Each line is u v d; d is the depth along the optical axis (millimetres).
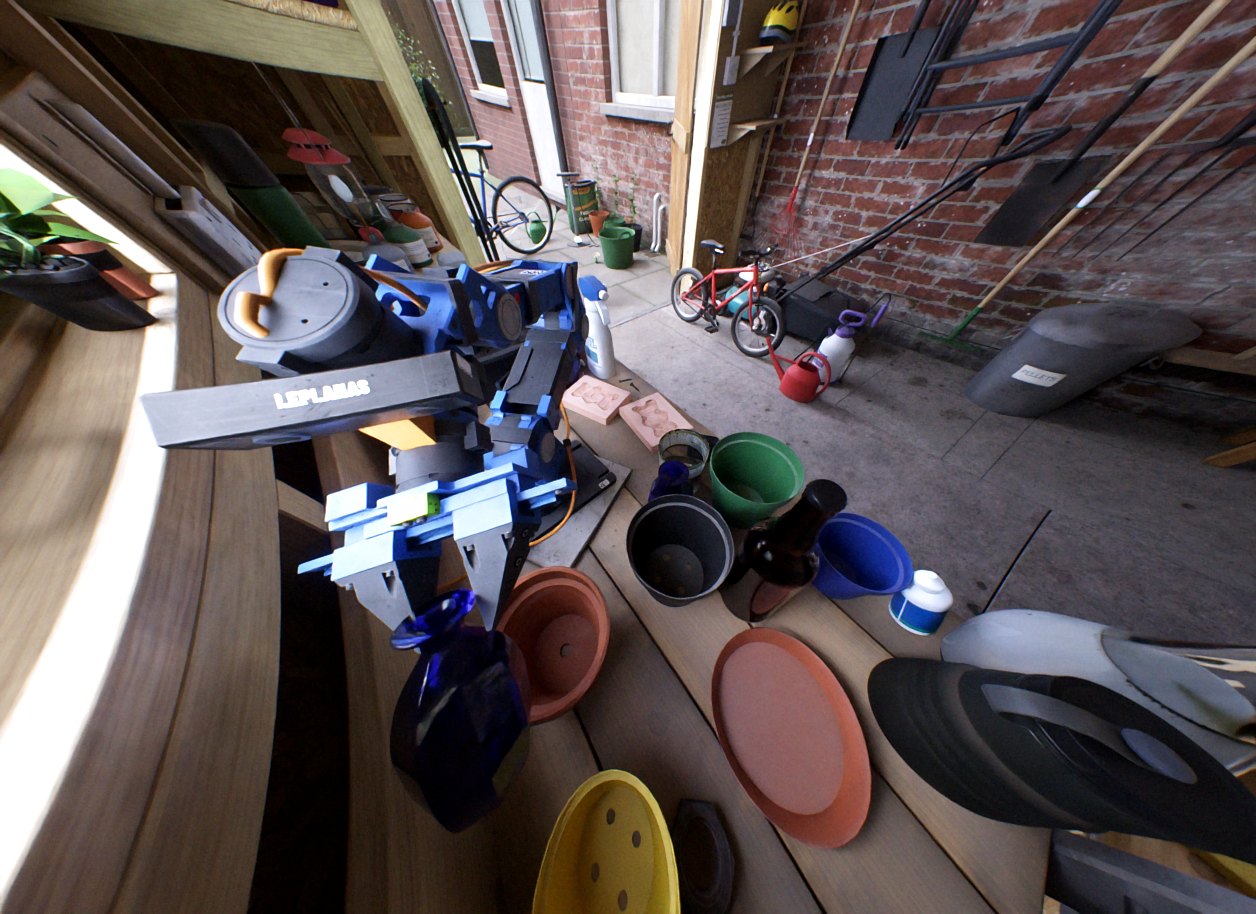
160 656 197
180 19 603
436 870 247
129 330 377
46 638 193
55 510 240
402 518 213
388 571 220
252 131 1252
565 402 694
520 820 326
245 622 235
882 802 334
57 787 160
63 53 562
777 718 364
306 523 341
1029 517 1455
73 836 157
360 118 1234
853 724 351
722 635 415
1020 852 327
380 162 1302
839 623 424
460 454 241
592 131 3708
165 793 176
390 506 218
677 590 451
